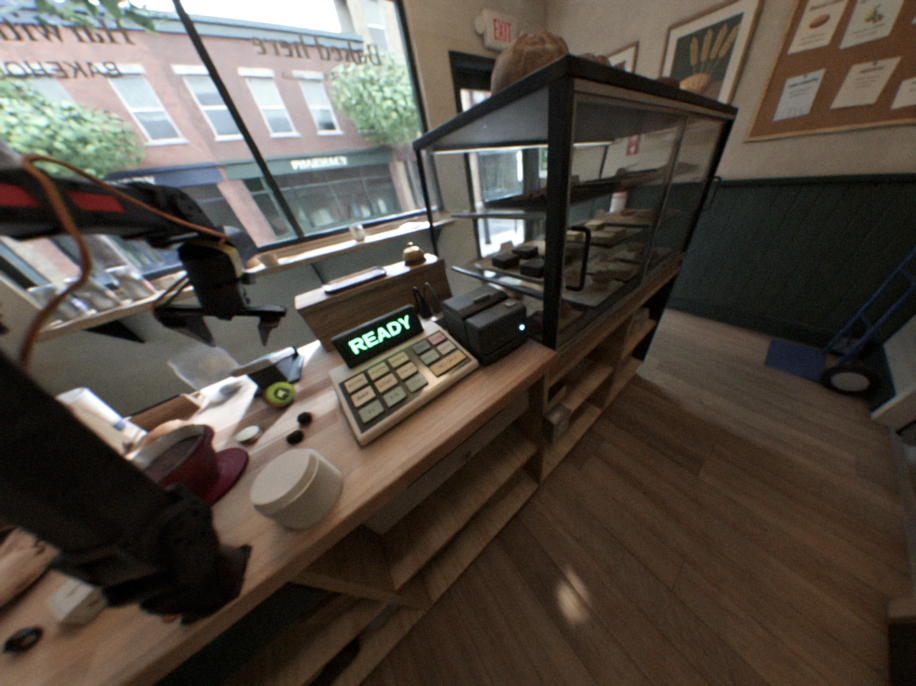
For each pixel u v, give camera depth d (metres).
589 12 1.645
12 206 0.159
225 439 0.430
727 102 1.350
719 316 1.875
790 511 0.856
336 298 0.595
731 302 1.786
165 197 0.273
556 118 0.302
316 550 0.285
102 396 1.157
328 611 0.489
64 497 0.154
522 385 0.467
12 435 0.138
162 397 1.314
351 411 0.399
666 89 0.421
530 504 1.018
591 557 0.845
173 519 0.208
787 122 1.220
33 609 0.240
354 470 0.348
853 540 0.756
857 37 0.955
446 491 0.708
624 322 0.913
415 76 1.526
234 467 0.372
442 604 0.795
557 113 0.298
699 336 1.778
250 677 0.454
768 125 1.276
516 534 0.936
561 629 0.712
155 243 0.299
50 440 0.154
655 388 1.436
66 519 0.156
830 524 0.802
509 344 0.516
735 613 0.679
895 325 1.226
